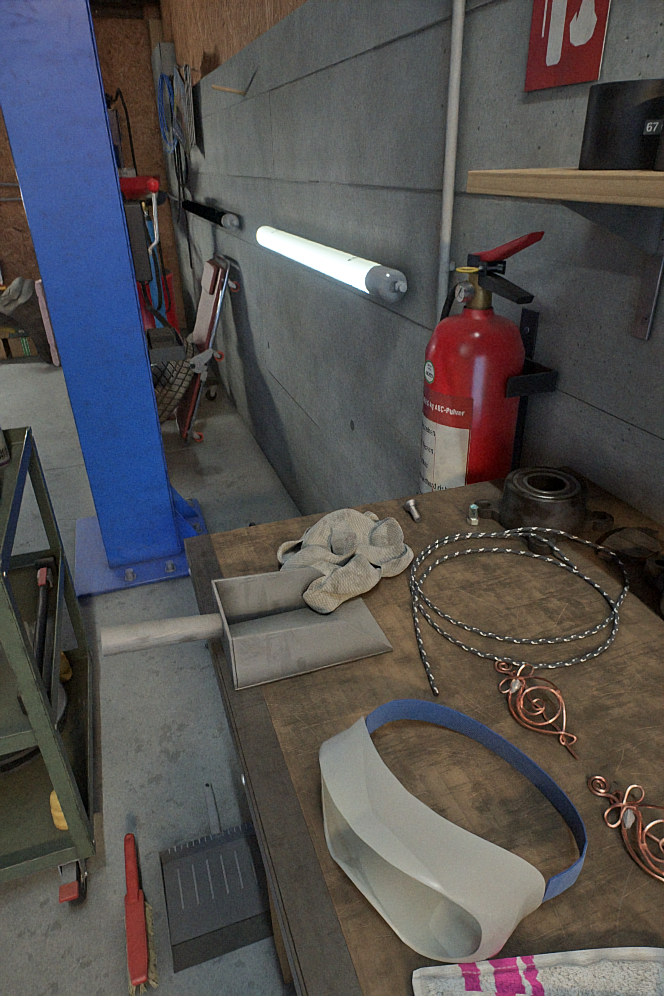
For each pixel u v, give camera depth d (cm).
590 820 43.4
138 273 195.6
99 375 197.6
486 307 89.5
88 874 131.9
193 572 70.6
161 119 387.4
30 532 255.8
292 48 172.5
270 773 47.2
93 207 177.0
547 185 57.0
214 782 150.7
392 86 123.0
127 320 193.1
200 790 148.9
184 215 441.2
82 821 117.1
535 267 91.9
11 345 486.0
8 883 130.6
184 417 328.9
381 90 127.7
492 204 99.0
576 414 88.9
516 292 80.8
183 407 335.2
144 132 484.2
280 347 245.8
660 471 76.3
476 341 87.3
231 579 59.6
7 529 100.8
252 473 299.0
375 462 168.7
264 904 125.3
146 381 203.2
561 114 81.5
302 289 204.1
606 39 72.7
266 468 303.5
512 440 96.5
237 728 51.1
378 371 155.4
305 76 167.3
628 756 47.9
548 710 52.1
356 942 37.0
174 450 325.2
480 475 95.9
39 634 126.3
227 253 314.9
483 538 75.6
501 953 36.3
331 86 151.8
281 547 70.6
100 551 239.0
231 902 125.8
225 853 134.9
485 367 87.7
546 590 66.4
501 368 88.3
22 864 117.3
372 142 135.9
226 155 276.9
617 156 56.3
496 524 78.4
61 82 162.3
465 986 34.3
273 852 41.9
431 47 107.5
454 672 56.2
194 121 337.5
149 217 354.3
